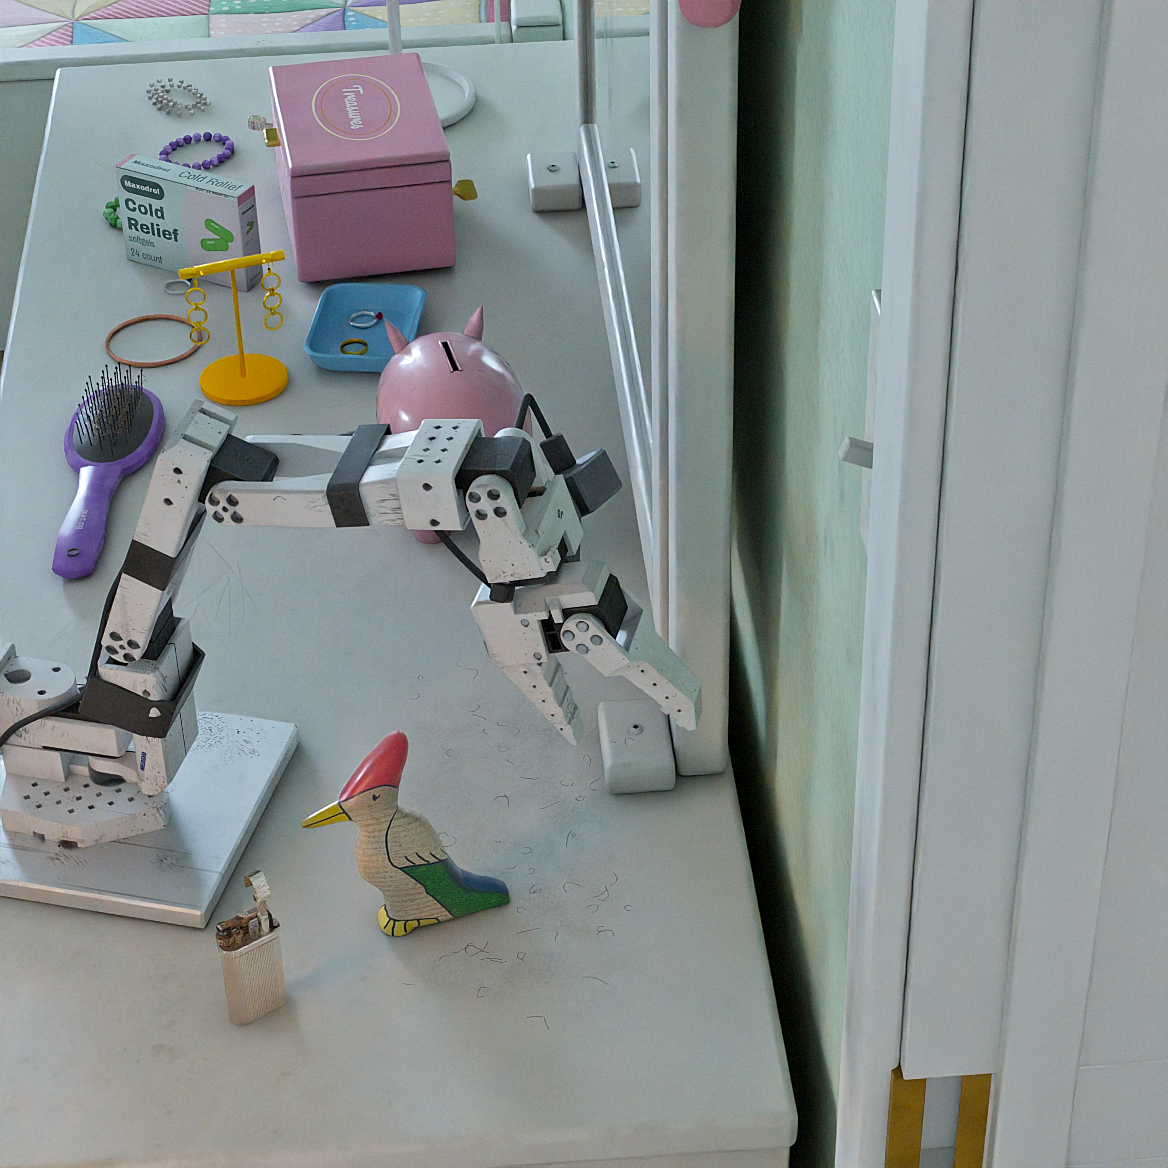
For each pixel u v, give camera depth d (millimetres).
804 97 1226
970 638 980
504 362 1701
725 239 1314
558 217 2039
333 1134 1309
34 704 1447
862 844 1088
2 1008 1382
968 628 977
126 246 1993
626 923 1424
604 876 1453
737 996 1379
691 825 1485
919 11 855
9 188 2879
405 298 1927
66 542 1689
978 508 946
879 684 1020
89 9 3056
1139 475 929
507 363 1711
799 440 1315
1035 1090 1108
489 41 2816
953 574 962
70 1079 1341
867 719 1055
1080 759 1004
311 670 1602
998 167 867
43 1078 1342
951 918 1062
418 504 1293
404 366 1686
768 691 1508
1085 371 903
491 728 1555
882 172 1032
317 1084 1336
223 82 2236
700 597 1441
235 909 1438
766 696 1519
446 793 1510
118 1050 1357
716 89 1267
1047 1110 1116
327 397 1843
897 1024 1105
